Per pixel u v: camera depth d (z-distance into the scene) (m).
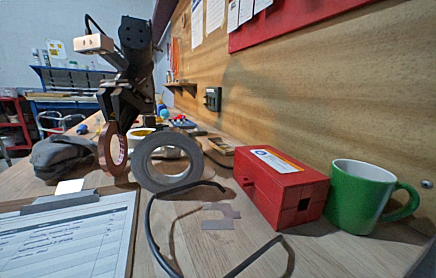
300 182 0.230
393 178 0.229
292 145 0.455
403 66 0.253
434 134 0.233
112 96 0.340
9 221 0.234
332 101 0.350
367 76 0.294
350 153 0.329
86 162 0.432
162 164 0.443
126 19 0.318
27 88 2.692
